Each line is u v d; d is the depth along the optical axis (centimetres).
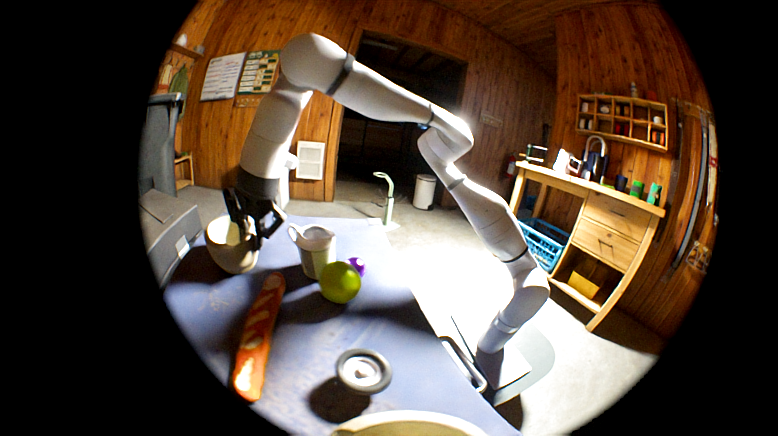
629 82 69.2
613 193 65.0
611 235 64.3
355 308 22.0
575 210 127.4
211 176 111.9
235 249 15.6
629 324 38.1
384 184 318.8
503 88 252.2
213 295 8.5
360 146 531.2
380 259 36.3
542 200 156.1
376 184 308.9
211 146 105.1
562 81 137.1
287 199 157.9
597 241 72.2
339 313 20.0
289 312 16.1
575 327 61.0
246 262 17.7
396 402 8.2
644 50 40.0
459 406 8.1
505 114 266.2
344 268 22.7
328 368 10.4
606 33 71.9
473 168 266.6
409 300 26.6
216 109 97.6
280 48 119.9
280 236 32.1
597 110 101.3
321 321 17.3
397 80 677.2
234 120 117.5
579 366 30.9
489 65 231.7
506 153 287.5
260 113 15.3
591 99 106.4
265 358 6.3
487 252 155.8
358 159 530.0
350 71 20.1
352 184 280.9
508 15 163.0
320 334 15.1
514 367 29.3
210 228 14.6
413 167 567.5
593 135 99.7
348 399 7.0
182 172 73.9
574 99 127.6
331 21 134.8
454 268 126.8
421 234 171.6
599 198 75.6
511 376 26.0
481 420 5.4
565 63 129.1
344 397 7.1
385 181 340.1
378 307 23.5
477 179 275.2
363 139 521.3
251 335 7.6
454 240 170.6
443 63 446.1
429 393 10.1
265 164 17.4
